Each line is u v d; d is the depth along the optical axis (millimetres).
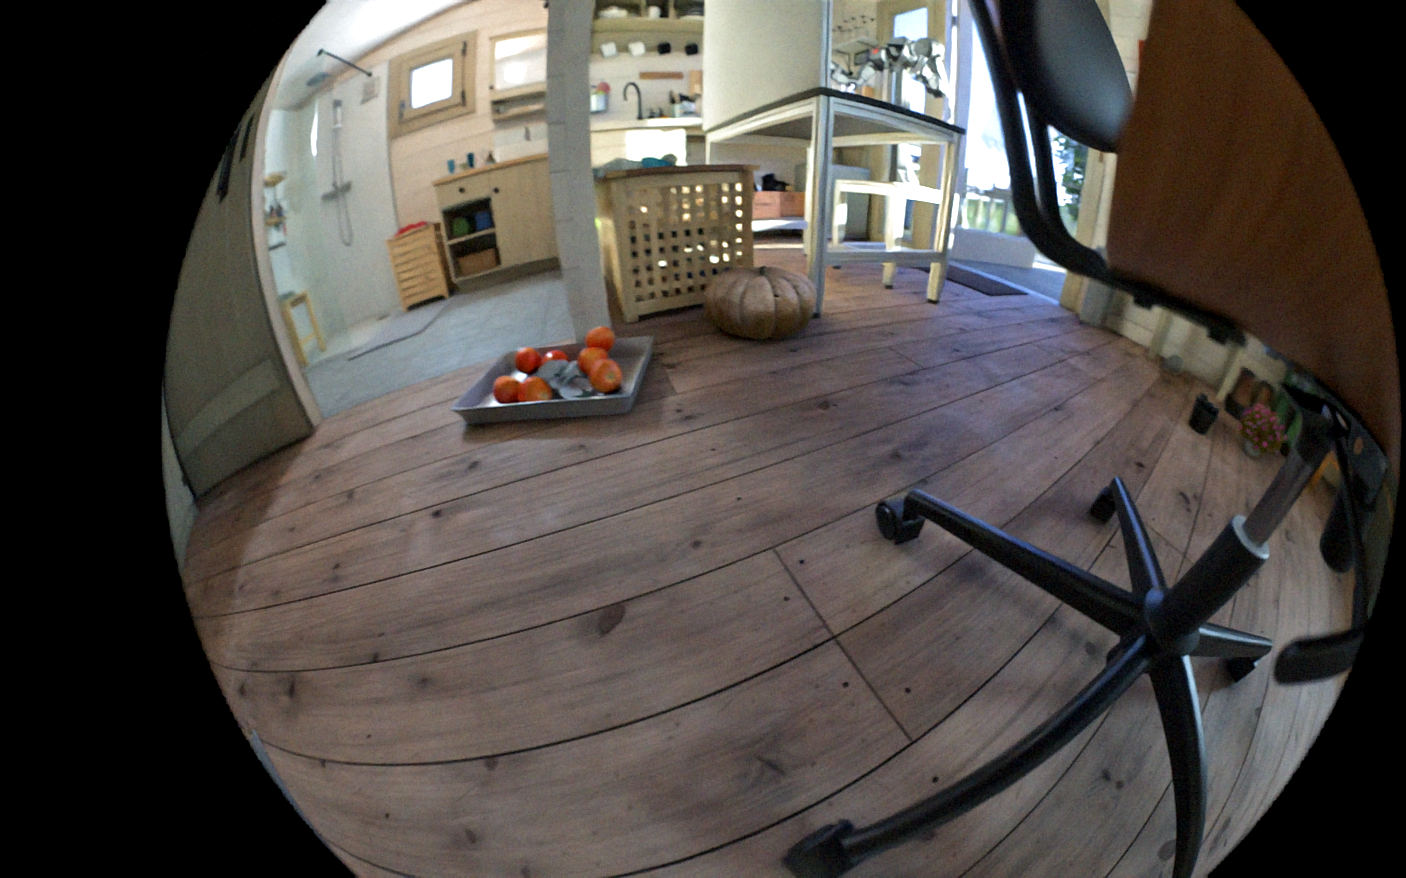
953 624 395
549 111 673
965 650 365
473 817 161
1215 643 184
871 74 1374
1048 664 332
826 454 663
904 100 1315
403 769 166
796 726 306
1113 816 155
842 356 993
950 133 1056
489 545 455
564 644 355
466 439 660
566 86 653
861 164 2701
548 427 706
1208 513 488
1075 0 134
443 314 1521
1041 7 73
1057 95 152
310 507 418
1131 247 110
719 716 311
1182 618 180
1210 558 167
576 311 1017
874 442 693
